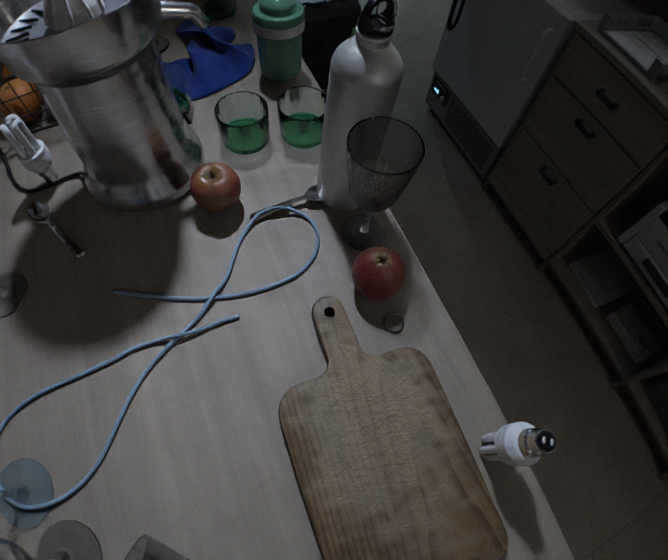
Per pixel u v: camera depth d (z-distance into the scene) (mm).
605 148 1115
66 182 548
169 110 461
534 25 1195
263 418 422
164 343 452
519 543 378
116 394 421
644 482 1240
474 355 1428
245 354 453
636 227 1130
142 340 451
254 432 415
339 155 461
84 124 398
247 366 447
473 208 1742
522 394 1372
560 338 1481
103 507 367
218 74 659
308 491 377
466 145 1813
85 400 414
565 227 1378
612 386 1388
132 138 435
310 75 690
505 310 1521
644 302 1421
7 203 525
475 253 1632
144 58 385
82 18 333
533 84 1299
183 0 794
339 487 380
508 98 1436
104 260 495
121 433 403
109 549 349
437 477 390
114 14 302
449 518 372
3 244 494
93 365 433
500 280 1581
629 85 966
